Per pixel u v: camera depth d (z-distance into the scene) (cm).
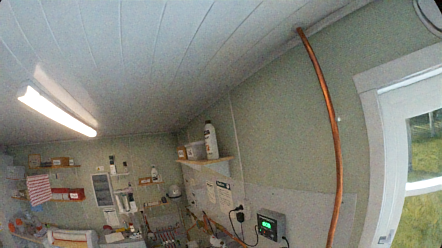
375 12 13.8
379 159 22.2
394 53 13.9
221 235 101.7
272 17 34.6
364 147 27.6
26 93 20.0
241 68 68.1
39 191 64.5
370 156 25.0
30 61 15.1
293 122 51.9
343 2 20.9
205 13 32.3
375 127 23.6
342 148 34.6
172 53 48.0
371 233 18.6
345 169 33.3
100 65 40.3
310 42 39.4
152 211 181.8
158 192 193.2
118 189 164.2
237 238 74.5
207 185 127.6
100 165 158.9
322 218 37.3
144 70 54.1
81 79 42.5
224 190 100.3
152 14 28.0
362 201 25.9
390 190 21.3
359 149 29.2
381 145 21.8
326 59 35.8
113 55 38.3
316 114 42.8
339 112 35.0
